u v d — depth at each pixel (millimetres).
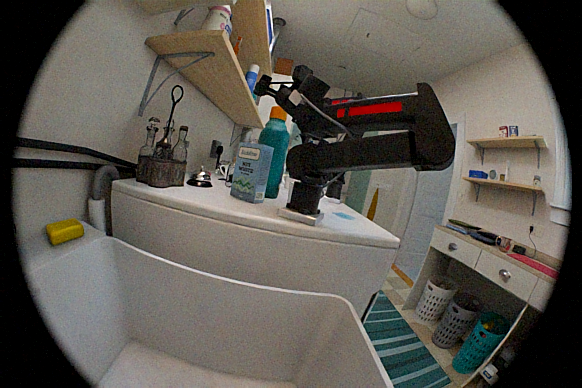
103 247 249
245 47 884
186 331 288
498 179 970
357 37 1630
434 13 766
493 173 958
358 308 392
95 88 235
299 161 370
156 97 501
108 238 260
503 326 476
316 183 396
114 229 336
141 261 272
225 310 289
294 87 451
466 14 589
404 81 2239
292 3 1289
